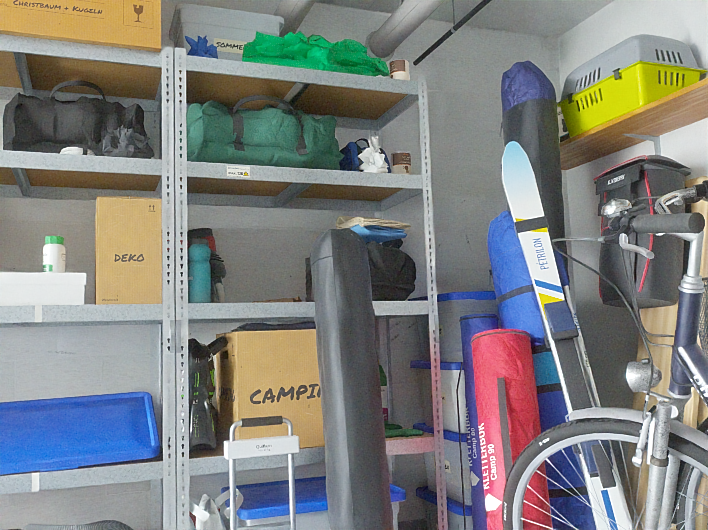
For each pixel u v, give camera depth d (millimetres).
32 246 2421
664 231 1138
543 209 2586
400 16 2687
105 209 2092
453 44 3145
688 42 2624
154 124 2598
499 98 3199
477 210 3087
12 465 1907
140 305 2076
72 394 2412
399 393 2852
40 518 2332
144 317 2076
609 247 2471
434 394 2386
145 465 2029
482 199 3104
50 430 2105
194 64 2221
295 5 2531
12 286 1976
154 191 2553
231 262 2665
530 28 3242
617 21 2978
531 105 2633
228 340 2320
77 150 2074
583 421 1606
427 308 2417
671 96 2319
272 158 2327
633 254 2380
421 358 2905
